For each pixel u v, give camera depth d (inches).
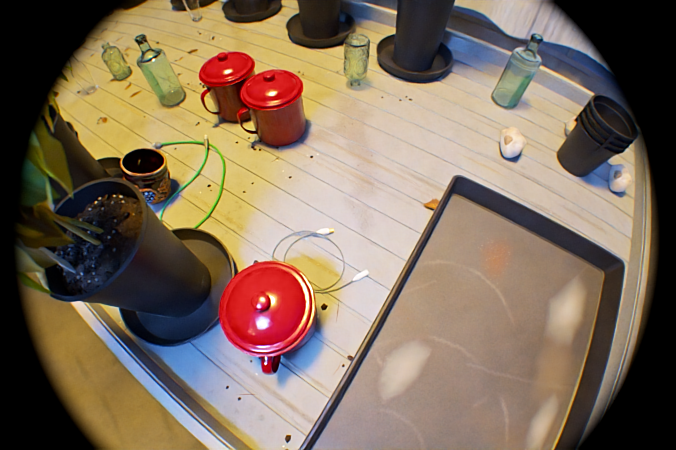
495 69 30.06
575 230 21.32
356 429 15.75
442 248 20.56
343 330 18.37
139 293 12.77
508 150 23.38
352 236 21.26
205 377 17.18
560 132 25.84
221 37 33.73
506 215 21.26
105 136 26.66
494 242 20.69
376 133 25.67
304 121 24.75
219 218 22.11
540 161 24.20
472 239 20.82
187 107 27.88
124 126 27.29
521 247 20.47
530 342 17.55
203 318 18.65
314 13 29.16
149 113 27.79
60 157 6.87
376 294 19.35
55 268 11.81
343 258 20.36
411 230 21.55
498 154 24.52
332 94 28.07
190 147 25.43
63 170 7.11
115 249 12.04
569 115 26.99
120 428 39.67
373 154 24.61
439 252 20.43
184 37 34.58
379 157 24.46
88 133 27.05
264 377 17.20
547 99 27.99
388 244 20.93
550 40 45.79
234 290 14.52
